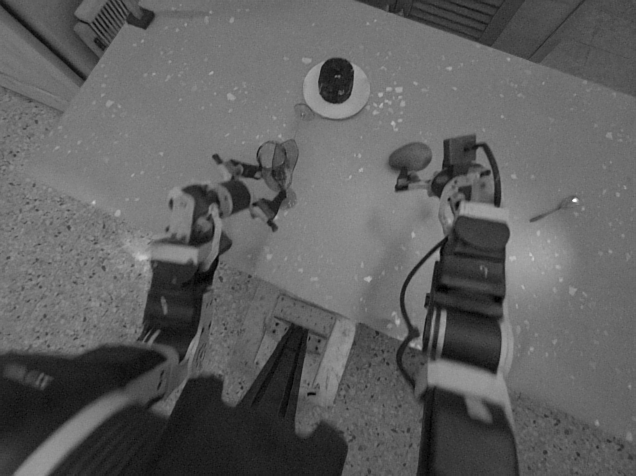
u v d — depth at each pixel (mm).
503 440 190
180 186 352
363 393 1237
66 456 131
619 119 688
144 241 1370
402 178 496
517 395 1237
